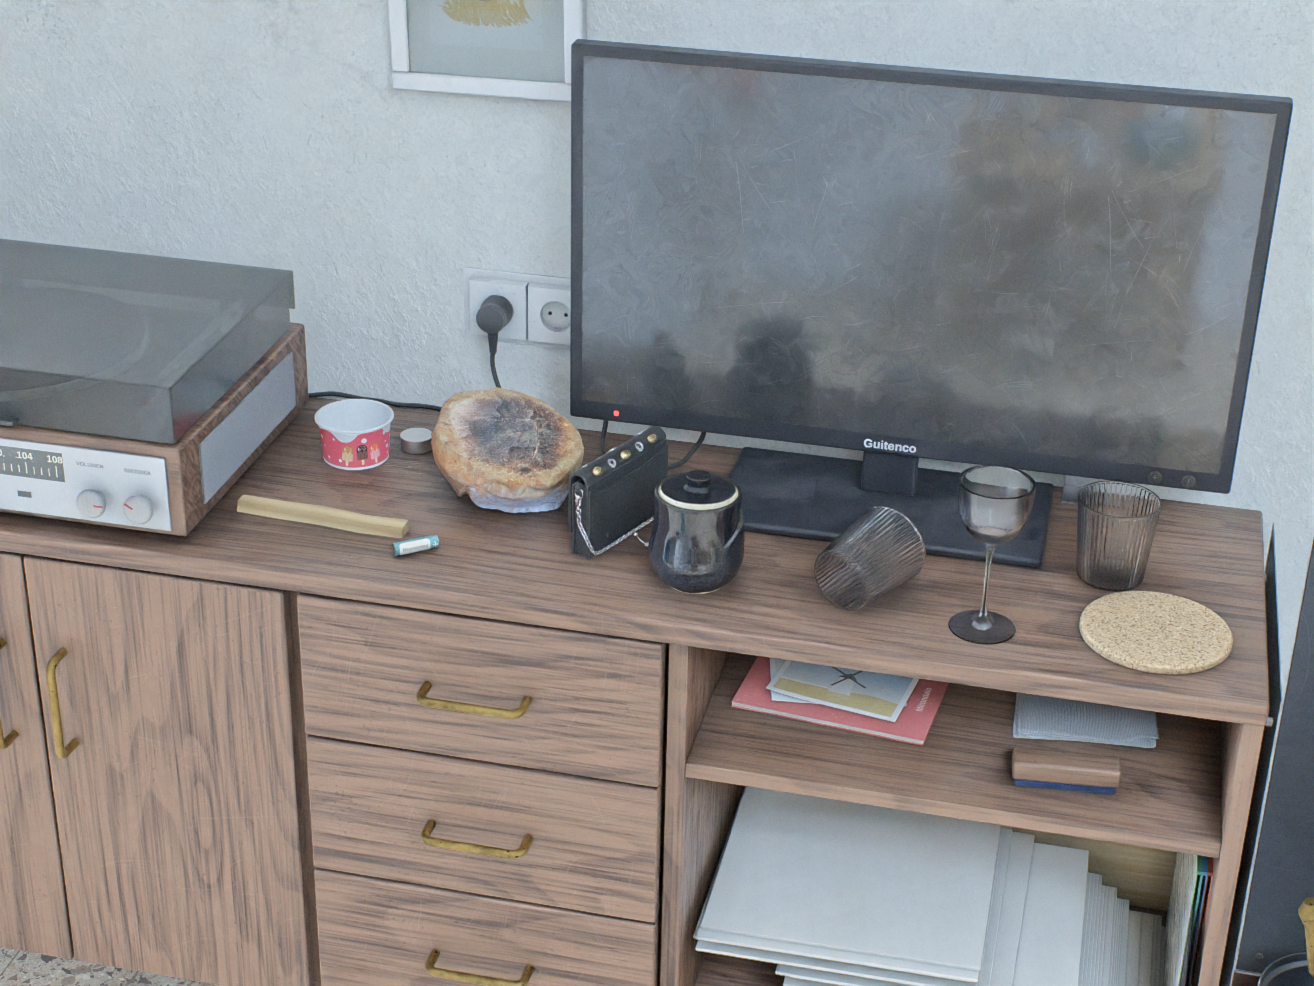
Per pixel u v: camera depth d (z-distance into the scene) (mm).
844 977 2401
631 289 2354
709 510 2164
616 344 2388
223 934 2497
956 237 2243
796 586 2240
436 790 2331
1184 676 2099
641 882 2322
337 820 2382
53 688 2345
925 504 2385
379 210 2517
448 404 2394
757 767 2265
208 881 2466
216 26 2461
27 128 2577
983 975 2395
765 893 2476
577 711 2242
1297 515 2423
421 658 2258
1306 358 2339
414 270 2541
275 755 2361
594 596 2214
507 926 2393
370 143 2482
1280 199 2269
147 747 2398
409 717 2296
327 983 2493
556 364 2553
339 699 2307
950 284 2267
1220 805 2222
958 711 2369
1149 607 2197
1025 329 2270
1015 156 2190
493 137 2443
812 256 2289
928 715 2348
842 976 2402
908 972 2386
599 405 2428
